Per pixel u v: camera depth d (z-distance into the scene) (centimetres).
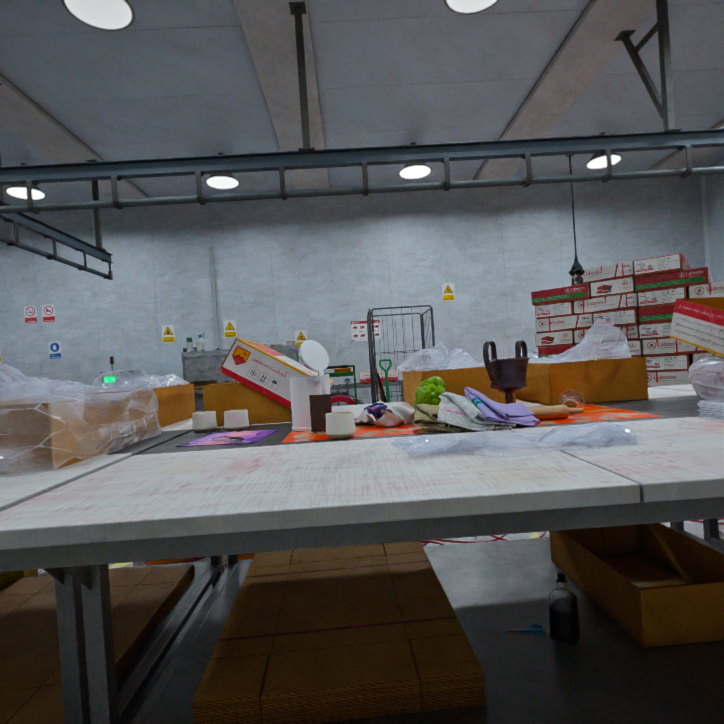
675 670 121.5
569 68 490.1
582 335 507.0
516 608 156.0
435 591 154.6
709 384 165.6
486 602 161.0
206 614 165.1
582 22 422.8
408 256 815.7
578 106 583.4
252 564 185.6
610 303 489.2
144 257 804.0
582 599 159.0
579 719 107.5
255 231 808.6
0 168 376.4
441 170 754.5
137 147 615.1
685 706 109.3
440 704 113.3
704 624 131.9
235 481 90.0
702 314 164.8
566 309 515.5
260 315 809.5
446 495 71.8
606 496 71.3
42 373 800.5
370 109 559.4
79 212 800.7
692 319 169.6
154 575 188.0
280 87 490.6
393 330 815.7
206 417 167.6
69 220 800.4
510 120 607.4
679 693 113.4
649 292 465.7
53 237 521.7
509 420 131.4
